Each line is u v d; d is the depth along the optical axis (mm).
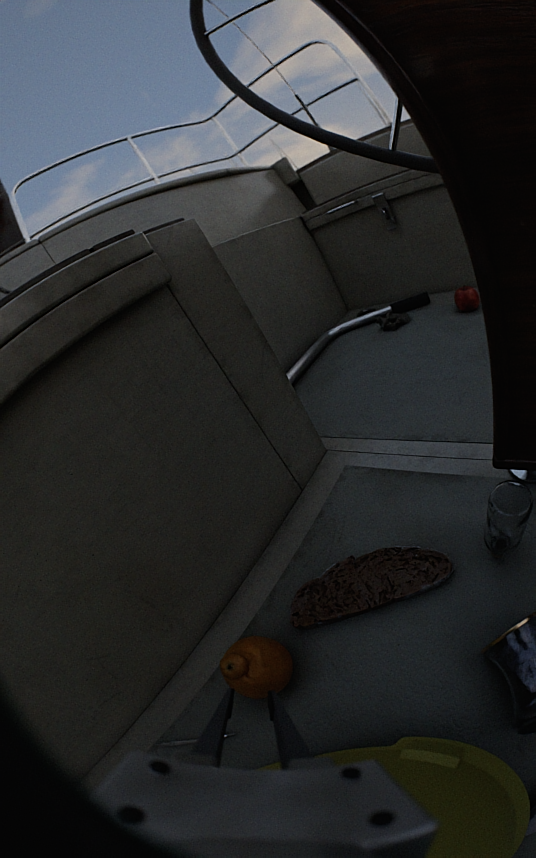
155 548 271
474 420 361
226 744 174
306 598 281
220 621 318
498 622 166
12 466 175
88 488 225
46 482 197
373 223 737
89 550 221
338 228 812
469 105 56
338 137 302
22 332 165
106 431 238
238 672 189
